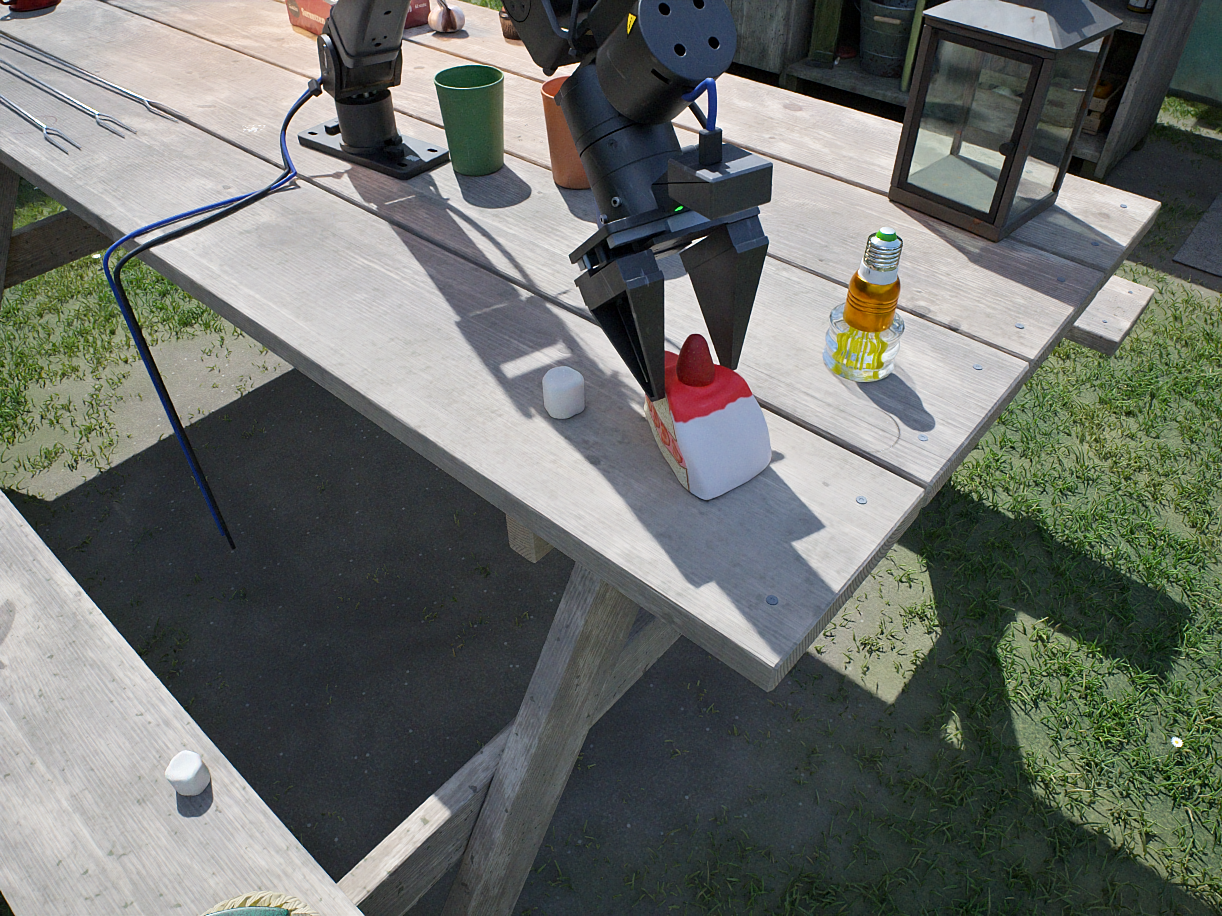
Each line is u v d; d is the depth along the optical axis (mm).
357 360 703
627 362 569
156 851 702
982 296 777
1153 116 2767
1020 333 735
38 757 762
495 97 901
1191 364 1943
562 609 726
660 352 544
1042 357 732
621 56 463
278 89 1163
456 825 776
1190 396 1858
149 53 1289
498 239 850
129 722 790
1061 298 776
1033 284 793
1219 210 2520
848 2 3159
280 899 661
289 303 767
